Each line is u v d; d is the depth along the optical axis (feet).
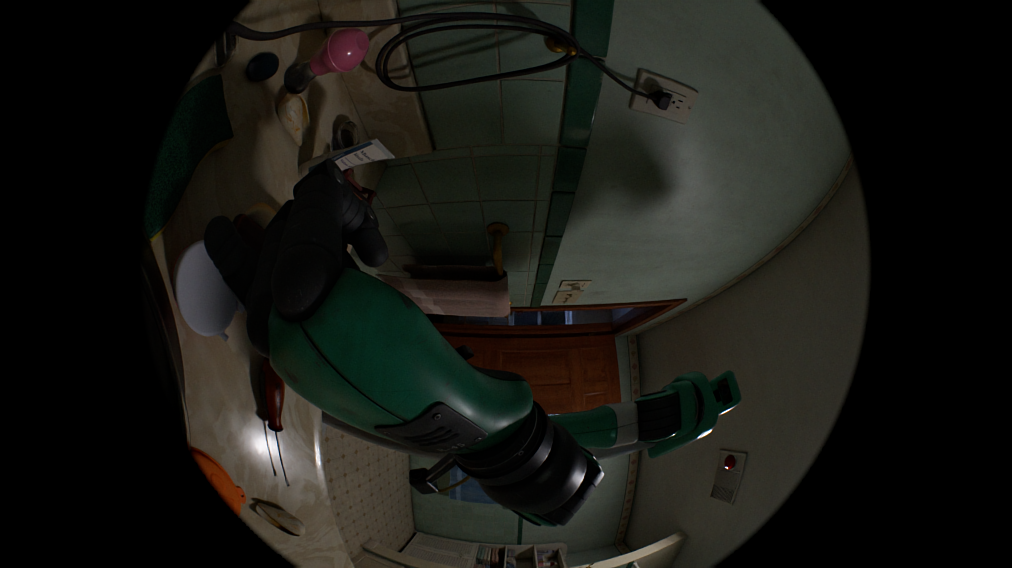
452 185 1.342
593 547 3.114
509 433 0.312
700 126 0.782
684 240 1.801
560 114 0.899
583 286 2.813
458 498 4.522
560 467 0.317
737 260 2.090
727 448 1.887
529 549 3.352
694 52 0.431
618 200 1.433
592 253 2.103
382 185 1.301
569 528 3.868
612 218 1.616
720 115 0.664
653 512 2.866
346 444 2.965
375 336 0.174
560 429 0.411
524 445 0.301
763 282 2.167
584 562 2.358
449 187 1.357
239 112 0.191
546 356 6.239
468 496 4.579
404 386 0.189
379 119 0.841
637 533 2.759
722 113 0.647
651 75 0.624
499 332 6.782
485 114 0.916
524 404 0.343
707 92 0.587
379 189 1.331
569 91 0.775
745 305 2.606
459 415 0.236
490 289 2.022
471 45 0.605
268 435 0.273
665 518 2.237
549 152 1.110
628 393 6.208
